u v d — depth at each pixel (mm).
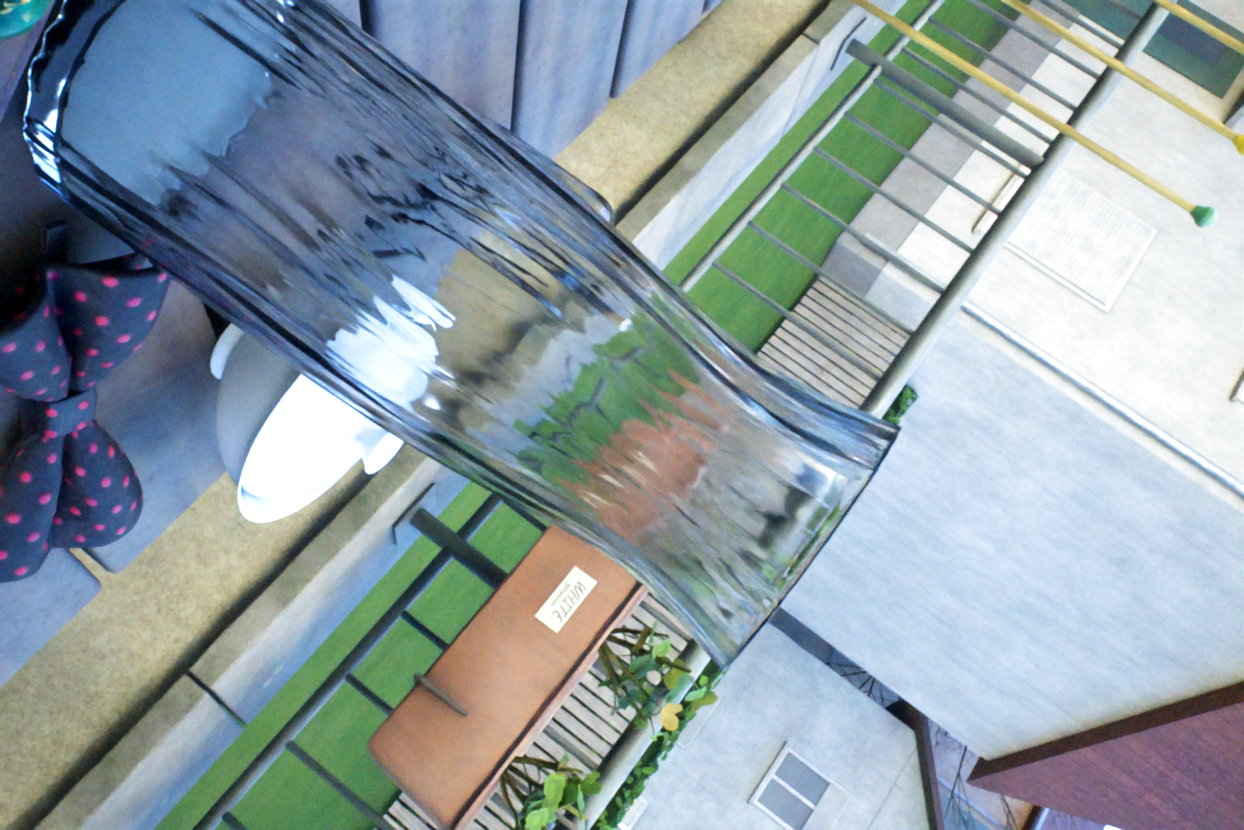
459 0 379
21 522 319
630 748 1490
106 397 349
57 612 410
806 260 1907
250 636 1374
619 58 550
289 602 1399
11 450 316
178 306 351
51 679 1343
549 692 1317
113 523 346
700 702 1422
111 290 278
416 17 363
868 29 2254
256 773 1422
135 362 350
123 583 1405
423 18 367
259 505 394
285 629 1442
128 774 1287
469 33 400
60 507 339
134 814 1388
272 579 1434
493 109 456
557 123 526
